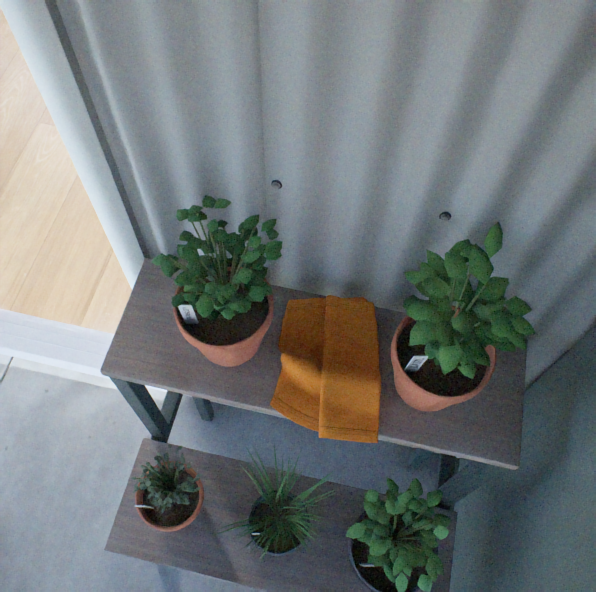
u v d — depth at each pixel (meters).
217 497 1.197
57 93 0.748
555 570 0.885
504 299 0.783
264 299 0.887
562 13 0.522
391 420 0.915
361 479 1.679
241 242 0.818
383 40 0.582
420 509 0.997
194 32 0.640
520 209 0.770
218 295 0.766
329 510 1.190
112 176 0.878
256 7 0.592
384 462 1.702
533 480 1.051
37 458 1.688
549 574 0.903
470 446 0.899
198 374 0.942
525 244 0.806
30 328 1.859
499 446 0.900
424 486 1.674
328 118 0.703
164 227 0.979
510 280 0.888
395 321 0.989
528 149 0.669
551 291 0.891
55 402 1.761
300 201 0.835
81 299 1.913
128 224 0.987
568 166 0.673
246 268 0.788
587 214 0.750
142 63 0.699
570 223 0.773
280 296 1.006
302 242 0.924
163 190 0.901
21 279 1.941
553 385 1.053
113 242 1.053
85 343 1.841
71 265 1.968
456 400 0.808
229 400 0.925
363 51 0.611
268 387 0.935
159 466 1.066
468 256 0.764
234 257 0.816
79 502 1.638
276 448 1.713
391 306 1.040
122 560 1.575
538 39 0.555
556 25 0.533
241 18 0.597
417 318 0.717
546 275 0.877
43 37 0.672
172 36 0.636
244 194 0.849
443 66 0.602
